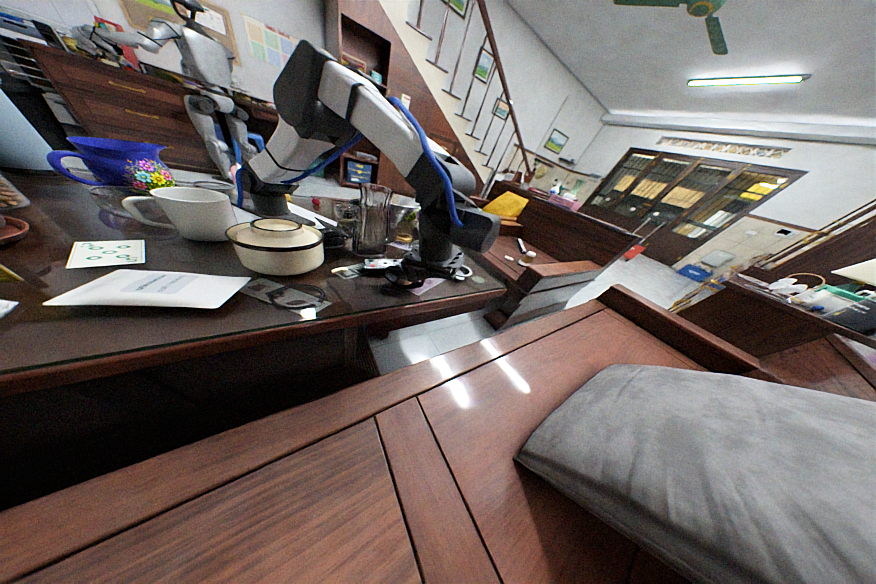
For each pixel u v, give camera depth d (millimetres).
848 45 1883
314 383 607
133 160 411
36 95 1323
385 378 410
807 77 2296
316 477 274
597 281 2295
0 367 188
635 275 3003
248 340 280
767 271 1362
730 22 2015
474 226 278
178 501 231
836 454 212
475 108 3407
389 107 261
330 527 244
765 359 705
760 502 190
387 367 771
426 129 2595
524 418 419
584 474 275
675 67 2802
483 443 361
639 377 412
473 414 398
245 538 223
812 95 2536
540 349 608
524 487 326
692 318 1067
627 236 1095
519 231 1639
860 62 1991
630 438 279
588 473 273
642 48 2667
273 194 481
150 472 241
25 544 190
